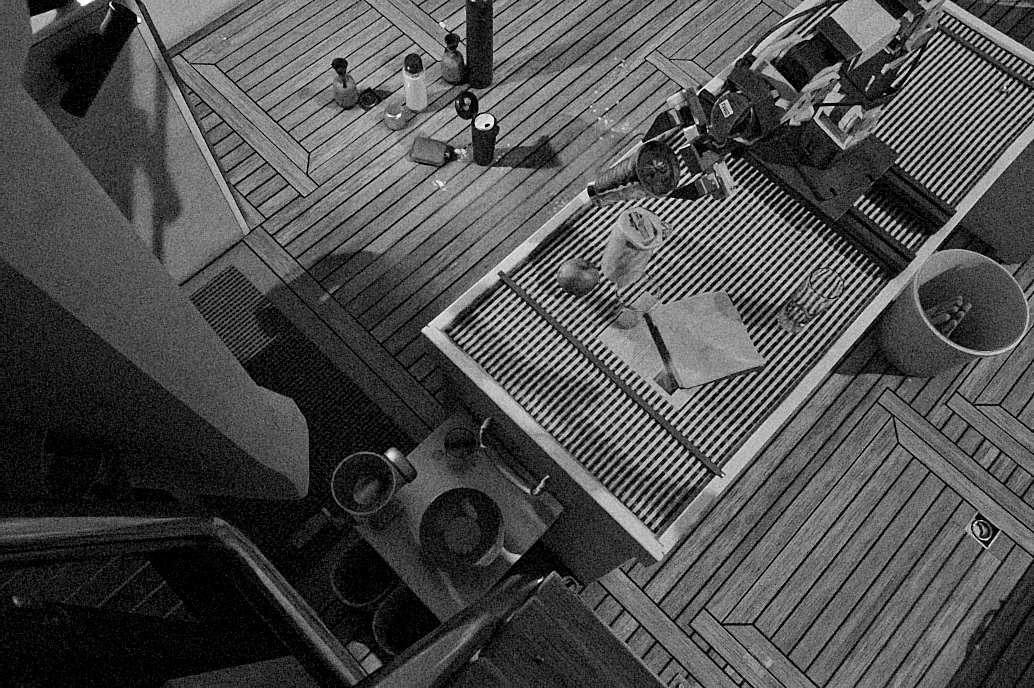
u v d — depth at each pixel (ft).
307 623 1.481
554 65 7.839
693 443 3.942
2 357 0.767
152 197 5.713
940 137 4.789
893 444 6.480
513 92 7.681
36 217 0.568
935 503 6.303
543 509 4.589
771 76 3.208
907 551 6.140
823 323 4.246
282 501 6.031
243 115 7.430
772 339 4.193
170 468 1.498
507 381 4.018
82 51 4.425
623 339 4.144
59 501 0.928
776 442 6.430
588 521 4.439
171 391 0.942
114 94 4.831
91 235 0.660
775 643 5.821
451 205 7.144
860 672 5.772
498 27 7.991
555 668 2.201
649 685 3.063
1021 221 6.888
